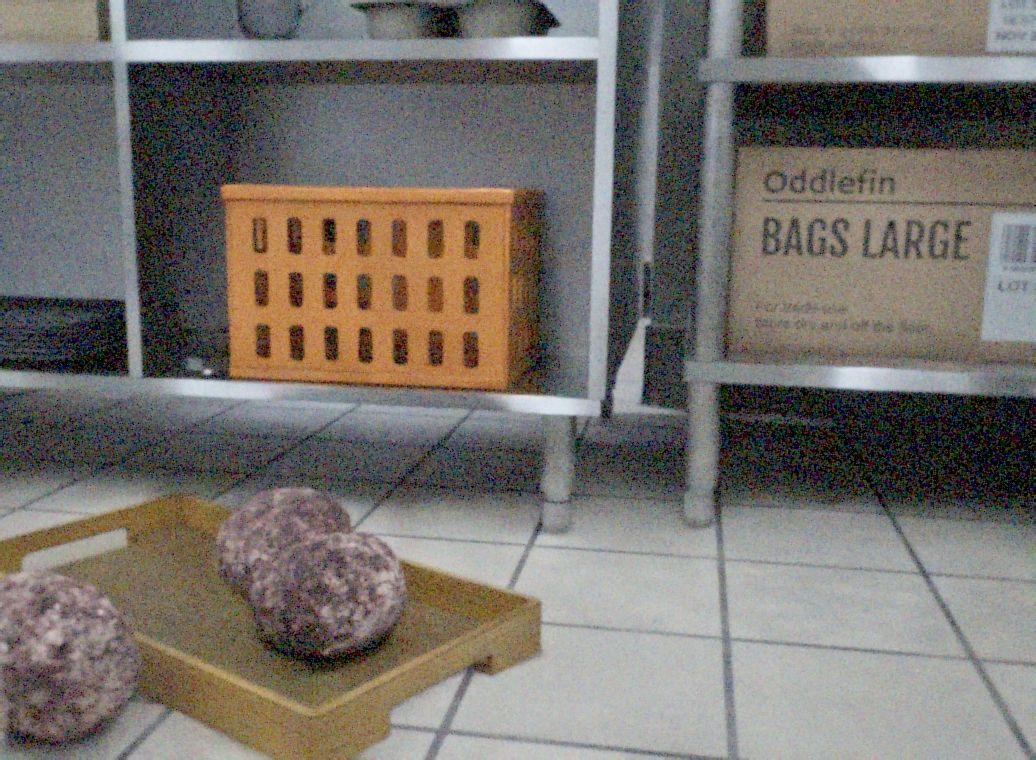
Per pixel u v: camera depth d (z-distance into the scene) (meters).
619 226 1.219
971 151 1.186
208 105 1.352
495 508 1.302
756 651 0.911
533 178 1.376
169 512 1.183
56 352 1.252
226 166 1.411
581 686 0.842
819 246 1.228
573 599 1.019
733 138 1.157
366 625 0.838
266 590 0.850
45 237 1.510
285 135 1.423
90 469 1.450
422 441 1.634
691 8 1.791
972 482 1.449
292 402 1.909
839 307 1.237
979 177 1.188
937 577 1.091
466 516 1.269
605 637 0.935
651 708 0.808
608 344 1.138
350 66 1.178
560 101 1.353
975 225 1.197
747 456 1.572
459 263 1.150
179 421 1.746
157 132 1.228
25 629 0.697
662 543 1.183
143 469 1.454
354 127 1.405
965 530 1.244
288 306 1.193
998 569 1.117
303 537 0.950
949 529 1.247
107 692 0.724
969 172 1.189
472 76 1.268
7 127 1.490
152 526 1.167
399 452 1.565
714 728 0.780
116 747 0.742
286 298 1.191
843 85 1.157
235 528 0.961
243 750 0.741
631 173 1.390
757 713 0.803
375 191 1.148
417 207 1.147
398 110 1.391
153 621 0.930
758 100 1.371
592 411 1.132
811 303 1.242
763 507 1.322
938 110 1.496
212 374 1.243
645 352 2.008
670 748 0.751
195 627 0.919
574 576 1.079
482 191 1.128
